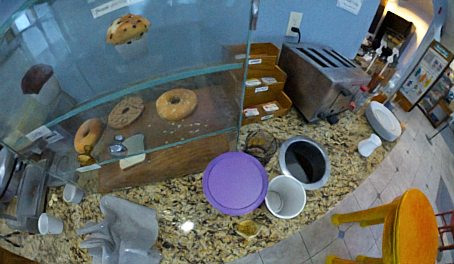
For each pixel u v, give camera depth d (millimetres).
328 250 809
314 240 887
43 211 218
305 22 483
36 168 277
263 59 452
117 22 132
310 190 345
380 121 432
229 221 304
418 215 300
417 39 815
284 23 474
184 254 250
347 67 381
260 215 312
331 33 554
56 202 257
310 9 431
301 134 462
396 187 1042
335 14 459
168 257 241
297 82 454
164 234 275
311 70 374
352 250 756
